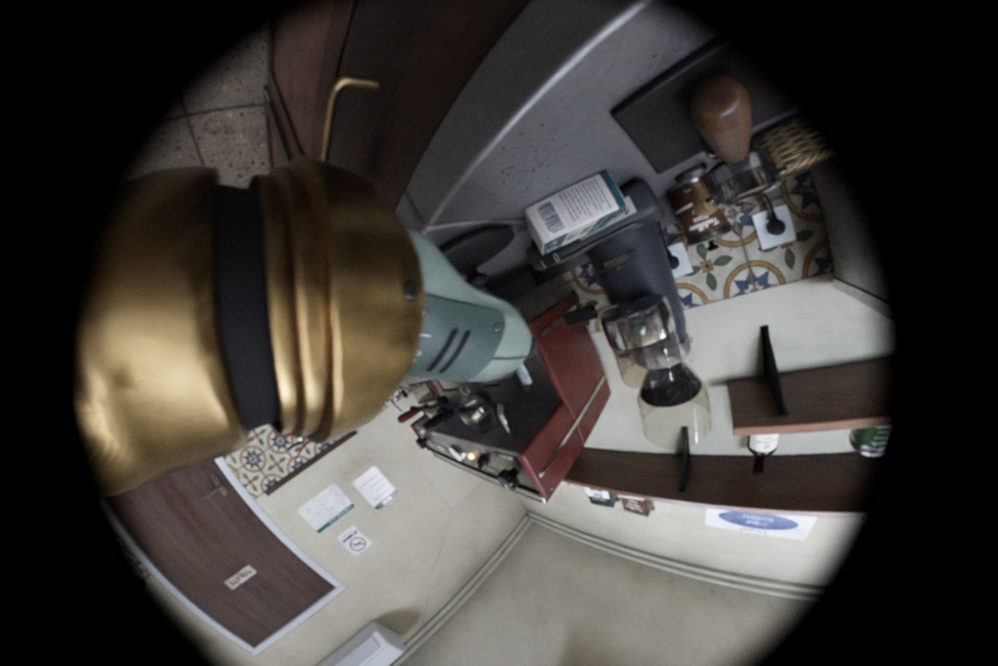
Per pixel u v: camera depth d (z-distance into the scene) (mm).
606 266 382
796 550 354
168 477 552
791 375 316
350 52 89
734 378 453
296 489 987
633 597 900
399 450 1413
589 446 1009
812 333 260
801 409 247
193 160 280
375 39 74
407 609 1148
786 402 286
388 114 113
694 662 395
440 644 1040
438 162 105
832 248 158
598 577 1149
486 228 193
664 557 966
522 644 905
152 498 460
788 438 363
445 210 129
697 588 721
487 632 1060
